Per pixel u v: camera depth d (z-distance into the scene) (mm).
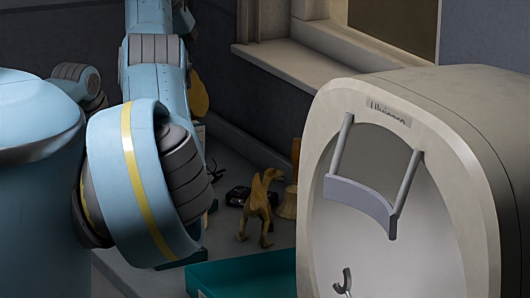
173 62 2160
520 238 1721
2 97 1765
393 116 1861
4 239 1734
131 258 1795
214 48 3349
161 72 2075
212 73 3378
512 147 1758
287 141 3084
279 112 3099
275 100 3108
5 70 1889
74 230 1818
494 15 2364
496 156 1740
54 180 1767
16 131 1726
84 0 3318
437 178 1785
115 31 3377
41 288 1783
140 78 2063
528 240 1727
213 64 3366
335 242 2137
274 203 2938
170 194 1800
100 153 1763
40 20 3282
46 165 1753
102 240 1850
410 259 2139
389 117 1869
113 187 1750
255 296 2520
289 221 2867
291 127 3059
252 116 3219
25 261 1757
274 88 3104
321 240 2129
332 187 1953
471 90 1897
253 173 3131
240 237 2755
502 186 1720
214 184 3062
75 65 2679
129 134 1764
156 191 1746
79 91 2652
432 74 1972
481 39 2405
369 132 2014
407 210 2126
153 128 1772
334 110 1997
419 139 1812
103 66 3390
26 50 3288
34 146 1730
